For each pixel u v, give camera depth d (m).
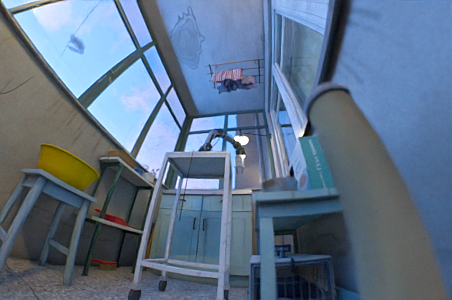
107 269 0.756
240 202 1.257
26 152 0.460
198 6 1.431
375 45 0.227
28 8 0.344
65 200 0.468
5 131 0.355
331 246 0.476
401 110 0.199
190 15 1.518
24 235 0.384
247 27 1.637
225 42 1.816
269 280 0.270
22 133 0.439
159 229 1.197
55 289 0.284
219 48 1.889
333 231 0.476
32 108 0.485
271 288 0.258
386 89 0.229
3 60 0.296
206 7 1.444
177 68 2.140
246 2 1.385
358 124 0.167
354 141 0.160
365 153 0.144
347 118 0.179
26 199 0.306
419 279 0.058
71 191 0.492
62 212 0.572
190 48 1.886
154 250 1.086
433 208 0.132
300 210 0.356
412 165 0.182
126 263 1.041
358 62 0.298
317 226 0.629
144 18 1.456
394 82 0.204
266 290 0.257
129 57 1.308
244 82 1.832
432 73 0.122
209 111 2.864
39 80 0.503
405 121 0.193
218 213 1.227
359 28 0.257
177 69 2.154
